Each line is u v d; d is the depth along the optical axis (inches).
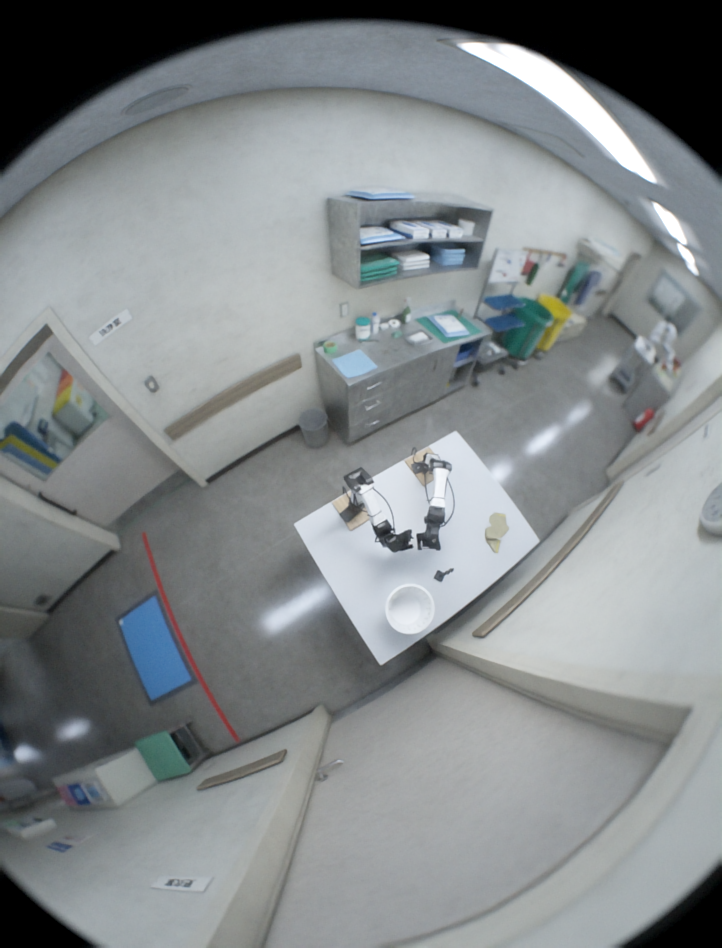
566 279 92.25
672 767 4.36
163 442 69.32
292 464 100.34
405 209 42.90
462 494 65.86
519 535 62.64
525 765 18.17
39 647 73.04
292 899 10.07
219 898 7.29
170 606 84.14
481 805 16.40
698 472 24.18
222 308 48.58
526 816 11.98
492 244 61.84
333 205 35.56
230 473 99.55
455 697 43.58
